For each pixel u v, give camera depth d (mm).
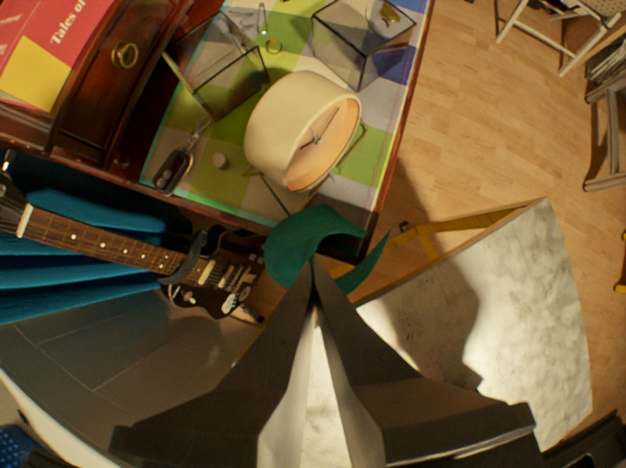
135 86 275
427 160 1093
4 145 352
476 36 1095
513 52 1086
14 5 118
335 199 322
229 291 889
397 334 326
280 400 53
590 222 1053
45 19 126
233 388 59
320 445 326
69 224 325
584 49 828
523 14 1087
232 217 327
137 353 580
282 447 53
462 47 1097
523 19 1086
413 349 325
